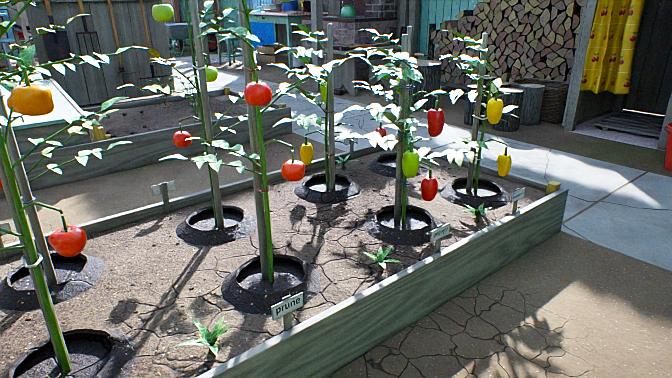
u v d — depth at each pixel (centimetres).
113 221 174.5
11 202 92.6
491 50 442.2
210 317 125.5
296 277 142.1
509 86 370.0
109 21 441.0
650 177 260.5
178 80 584.0
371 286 137.9
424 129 358.5
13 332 120.9
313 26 485.1
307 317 125.0
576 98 338.9
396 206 172.6
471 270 162.0
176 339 117.6
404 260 151.1
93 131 269.6
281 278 141.7
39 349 111.5
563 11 392.7
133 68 466.9
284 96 483.2
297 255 154.9
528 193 200.2
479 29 446.0
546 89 364.5
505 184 210.0
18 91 78.1
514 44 422.3
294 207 190.0
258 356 108.2
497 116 175.1
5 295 132.6
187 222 171.2
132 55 462.8
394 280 134.6
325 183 212.8
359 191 203.0
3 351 114.4
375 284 138.8
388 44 503.1
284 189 207.8
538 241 191.4
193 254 156.3
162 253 157.2
